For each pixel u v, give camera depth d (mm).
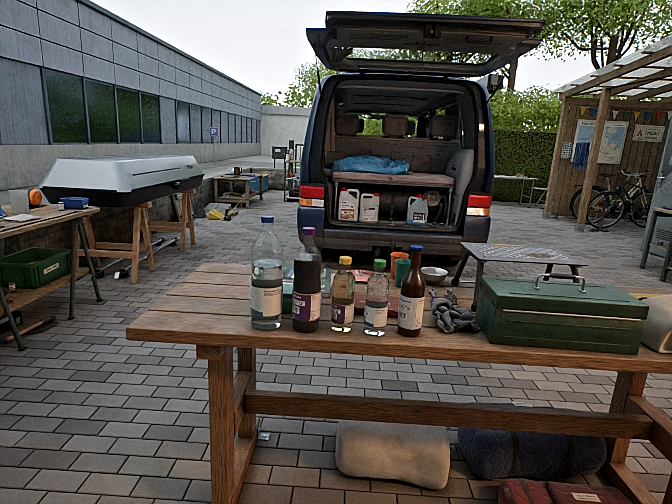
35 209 2940
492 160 3785
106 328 2838
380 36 2682
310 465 1733
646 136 8050
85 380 2241
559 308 1129
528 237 6552
